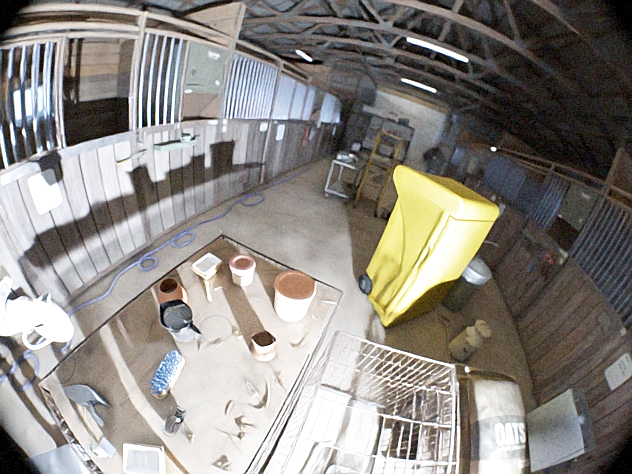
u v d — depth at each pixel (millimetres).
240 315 751
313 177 4842
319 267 2294
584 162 3052
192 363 536
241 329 702
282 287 740
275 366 618
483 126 6509
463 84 4306
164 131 1560
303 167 5378
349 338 1621
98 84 2056
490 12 2040
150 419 334
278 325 760
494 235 3300
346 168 6378
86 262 1115
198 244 2108
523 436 388
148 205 1726
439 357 1562
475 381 708
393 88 7054
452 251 1399
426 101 6850
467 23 1535
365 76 7220
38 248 648
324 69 4496
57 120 543
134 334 526
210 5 2302
